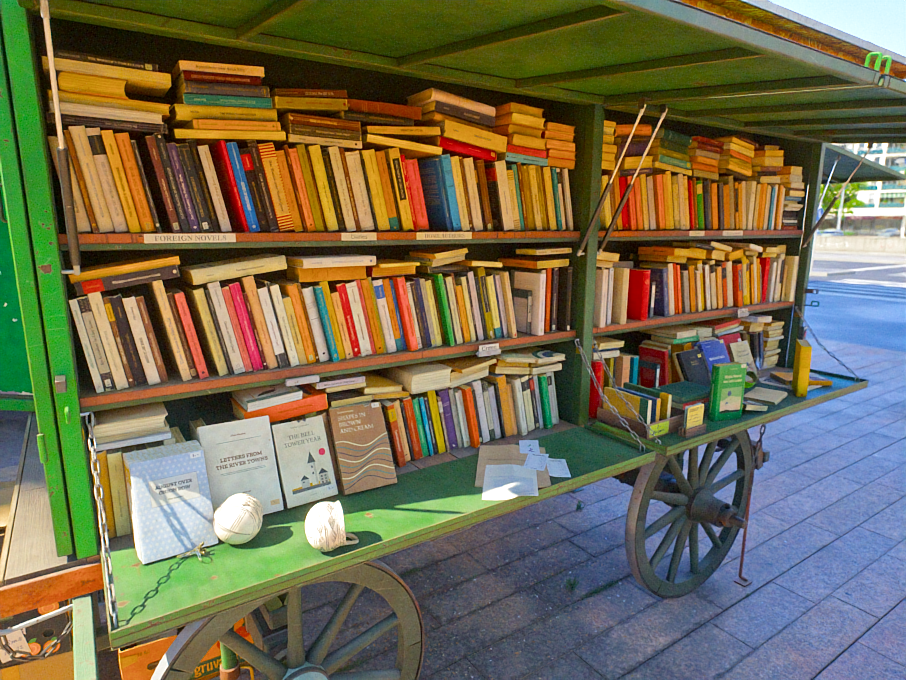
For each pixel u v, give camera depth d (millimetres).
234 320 1391
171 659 1458
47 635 2051
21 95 1052
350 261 1499
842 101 1612
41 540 1310
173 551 1230
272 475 1429
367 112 1499
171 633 2337
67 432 1182
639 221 2142
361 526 1360
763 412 2200
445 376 1730
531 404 1994
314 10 1007
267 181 1372
